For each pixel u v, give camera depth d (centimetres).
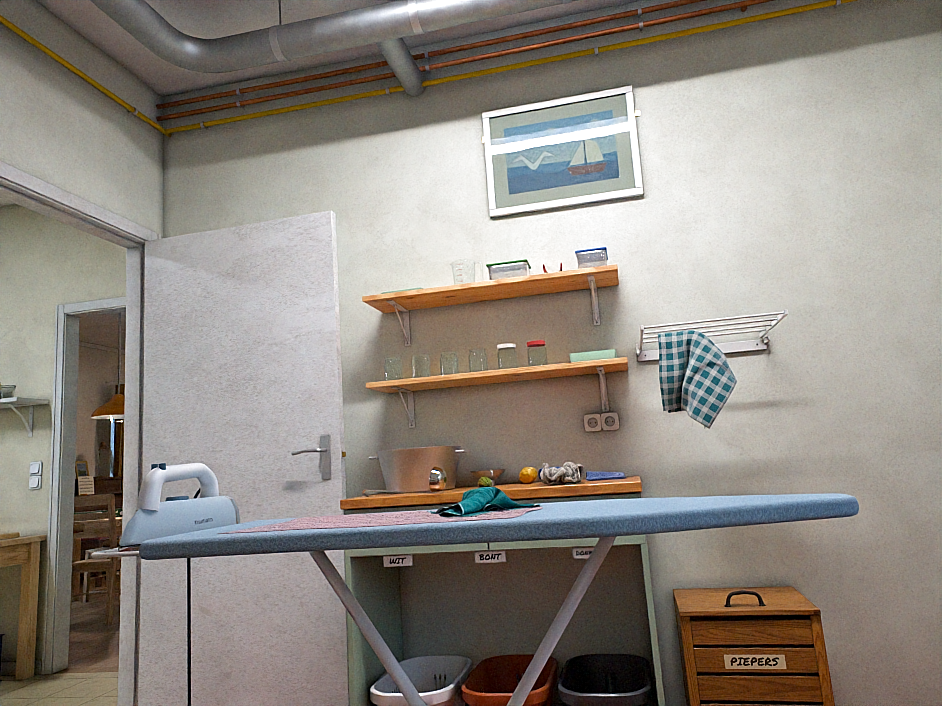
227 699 266.4
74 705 329.0
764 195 265.1
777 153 266.4
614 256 274.4
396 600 266.7
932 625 233.2
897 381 245.9
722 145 271.4
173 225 322.0
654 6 281.0
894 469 242.1
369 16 255.8
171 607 278.0
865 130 260.6
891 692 233.0
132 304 307.4
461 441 277.2
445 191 294.5
